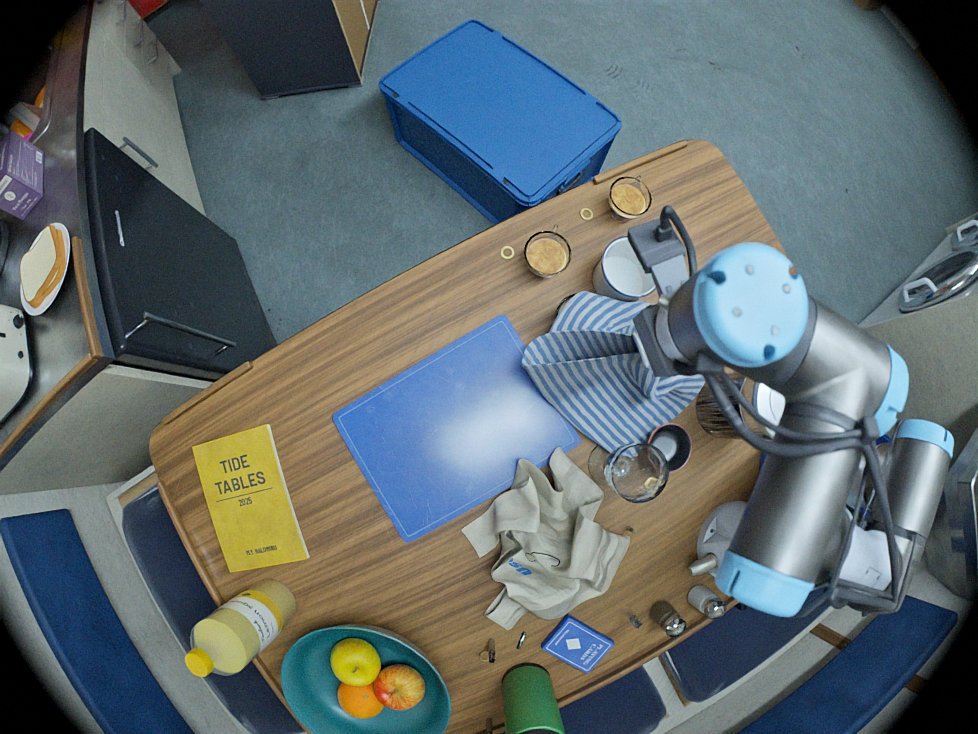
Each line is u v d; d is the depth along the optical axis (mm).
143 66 1129
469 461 696
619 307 661
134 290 704
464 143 1187
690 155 754
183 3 1668
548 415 703
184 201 1106
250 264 1497
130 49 1027
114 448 879
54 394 524
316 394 712
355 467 701
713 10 1632
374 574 685
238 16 1055
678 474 699
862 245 1510
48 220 574
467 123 1207
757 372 248
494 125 1206
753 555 225
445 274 730
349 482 699
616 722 901
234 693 905
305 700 593
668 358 372
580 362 570
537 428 701
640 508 694
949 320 851
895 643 644
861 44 1654
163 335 758
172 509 679
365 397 706
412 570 686
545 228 738
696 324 248
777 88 1584
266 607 583
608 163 1530
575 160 1195
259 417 709
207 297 1037
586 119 1209
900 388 215
